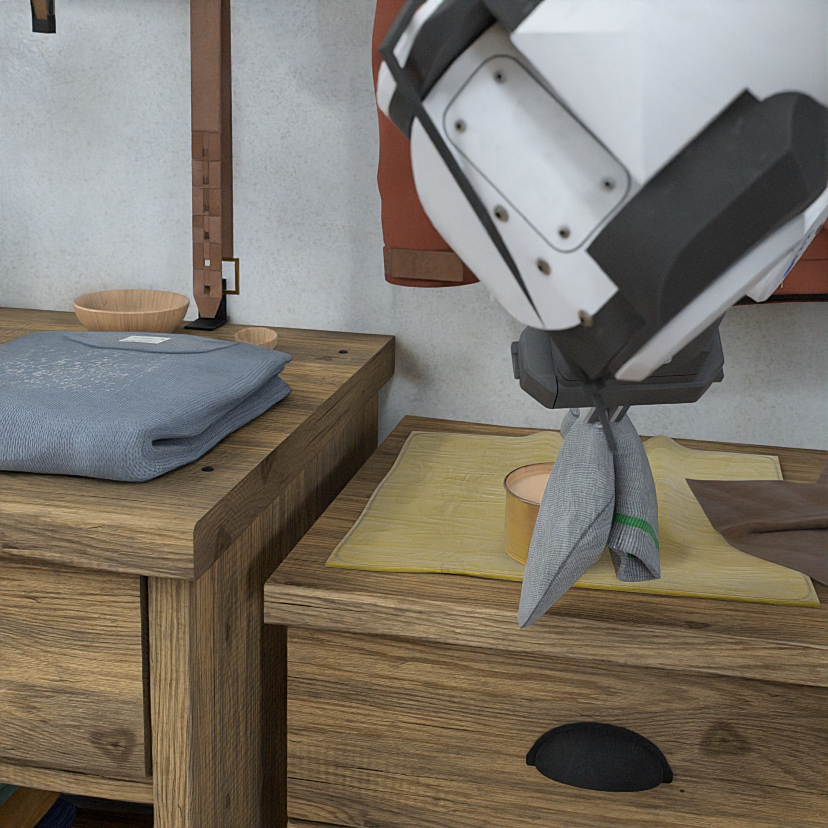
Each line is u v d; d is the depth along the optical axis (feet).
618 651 3.387
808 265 3.984
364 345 4.743
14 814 4.383
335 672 3.600
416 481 4.262
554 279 1.546
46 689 3.441
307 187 4.838
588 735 3.472
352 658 3.580
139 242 5.012
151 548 3.182
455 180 1.554
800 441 4.713
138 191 4.965
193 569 3.174
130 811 4.944
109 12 4.826
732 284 1.467
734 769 3.445
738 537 3.848
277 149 4.826
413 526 3.916
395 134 4.136
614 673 3.446
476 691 3.533
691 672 3.407
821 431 4.691
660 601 3.493
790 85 1.331
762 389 4.696
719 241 1.389
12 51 4.931
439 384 4.918
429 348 4.893
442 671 3.539
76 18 4.855
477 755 3.577
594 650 3.399
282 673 4.094
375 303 4.892
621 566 3.255
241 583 3.669
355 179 4.797
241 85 4.796
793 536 3.891
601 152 1.479
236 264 4.607
